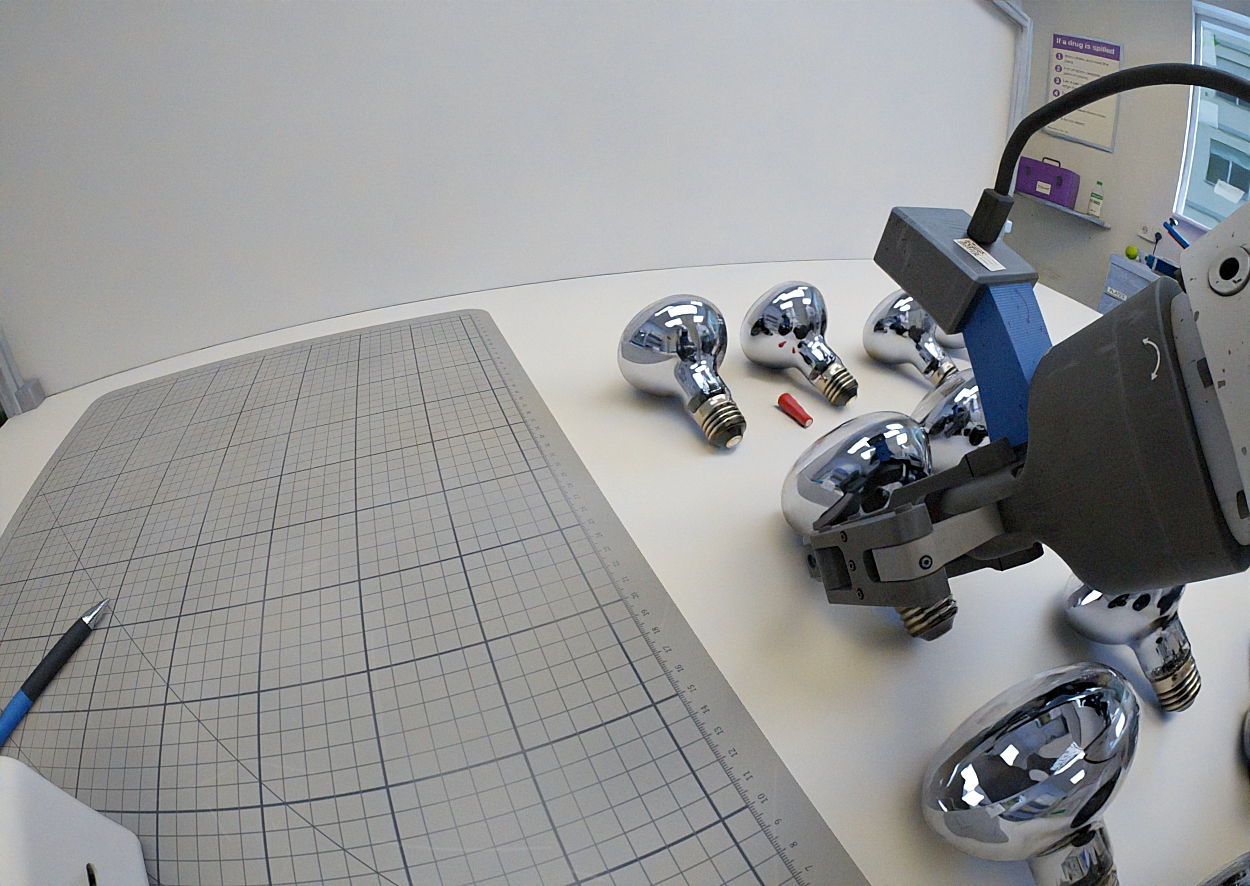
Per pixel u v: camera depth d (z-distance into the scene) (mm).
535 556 227
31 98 204
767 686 172
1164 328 60
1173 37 836
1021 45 643
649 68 487
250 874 92
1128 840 76
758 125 574
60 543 191
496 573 217
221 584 194
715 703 165
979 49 628
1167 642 118
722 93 533
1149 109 1162
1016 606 189
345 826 116
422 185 466
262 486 257
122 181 312
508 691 168
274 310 461
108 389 366
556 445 301
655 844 121
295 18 319
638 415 335
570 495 263
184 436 297
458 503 255
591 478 275
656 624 196
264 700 150
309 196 421
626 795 136
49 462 255
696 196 598
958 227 134
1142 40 1008
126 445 283
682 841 121
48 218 278
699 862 115
